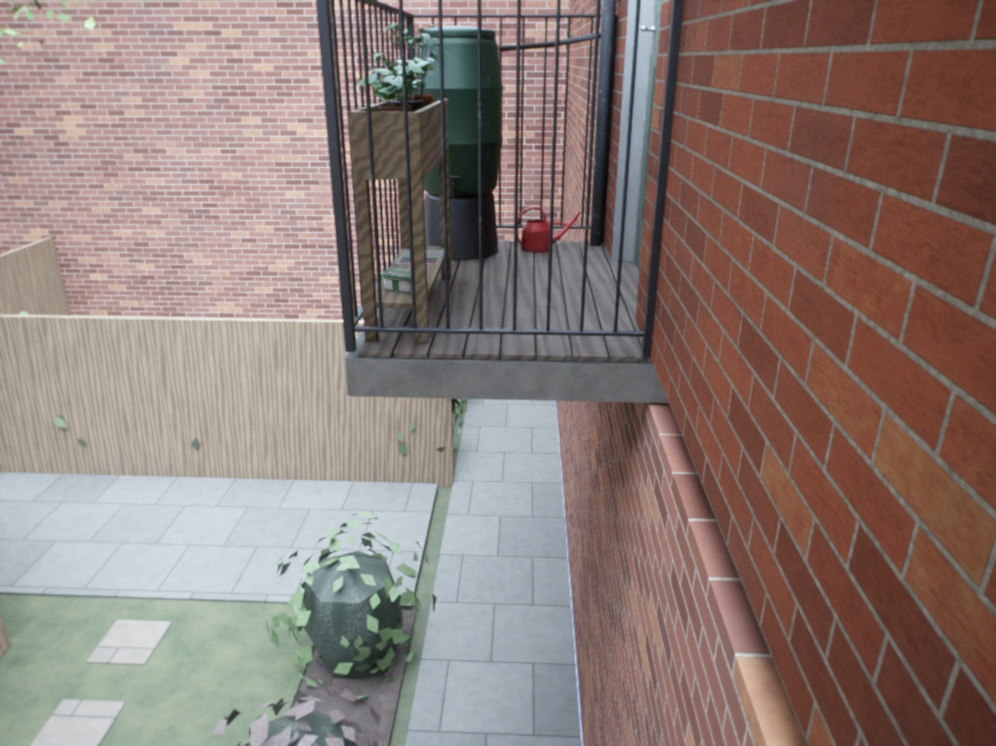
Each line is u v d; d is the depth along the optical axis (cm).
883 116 84.2
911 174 77.8
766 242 124.3
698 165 174.8
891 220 81.9
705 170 167.9
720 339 152.3
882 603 82.3
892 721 79.6
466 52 313.6
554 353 239.1
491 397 243.3
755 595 126.5
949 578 69.5
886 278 82.8
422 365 239.8
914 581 75.7
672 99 204.9
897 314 80.2
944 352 71.1
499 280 317.8
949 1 71.4
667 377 207.5
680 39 198.6
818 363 101.4
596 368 237.5
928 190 74.5
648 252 243.7
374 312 244.0
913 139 77.6
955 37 70.3
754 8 133.5
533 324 265.2
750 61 135.3
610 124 360.4
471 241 348.0
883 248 83.6
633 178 332.8
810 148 105.8
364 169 225.7
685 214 188.1
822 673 98.1
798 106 110.8
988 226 64.7
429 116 240.4
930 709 72.3
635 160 329.6
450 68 315.0
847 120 93.7
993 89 64.4
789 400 112.2
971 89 67.6
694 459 173.1
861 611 87.3
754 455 128.5
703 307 167.3
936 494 72.0
